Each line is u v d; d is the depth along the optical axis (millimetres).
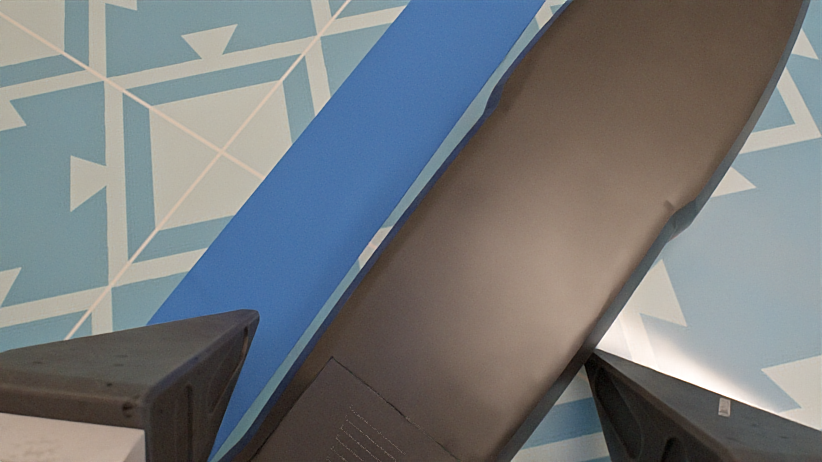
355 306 119
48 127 167
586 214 123
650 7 140
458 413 110
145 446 74
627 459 104
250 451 110
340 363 120
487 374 112
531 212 123
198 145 163
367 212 153
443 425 109
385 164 158
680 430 88
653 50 136
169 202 157
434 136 160
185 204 157
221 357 104
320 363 115
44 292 150
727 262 144
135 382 75
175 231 154
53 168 162
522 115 131
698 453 82
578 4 142
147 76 172
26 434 69
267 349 142
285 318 144
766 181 151
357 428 110
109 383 74
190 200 157
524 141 129
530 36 170
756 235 147
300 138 162
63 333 146
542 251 120
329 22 175
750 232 147
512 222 123
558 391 115
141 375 78
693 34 137
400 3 177
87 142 165
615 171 126
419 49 170
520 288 118
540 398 112
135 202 157
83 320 147
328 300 146
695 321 140
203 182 159
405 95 165
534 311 116
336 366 114
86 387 73
